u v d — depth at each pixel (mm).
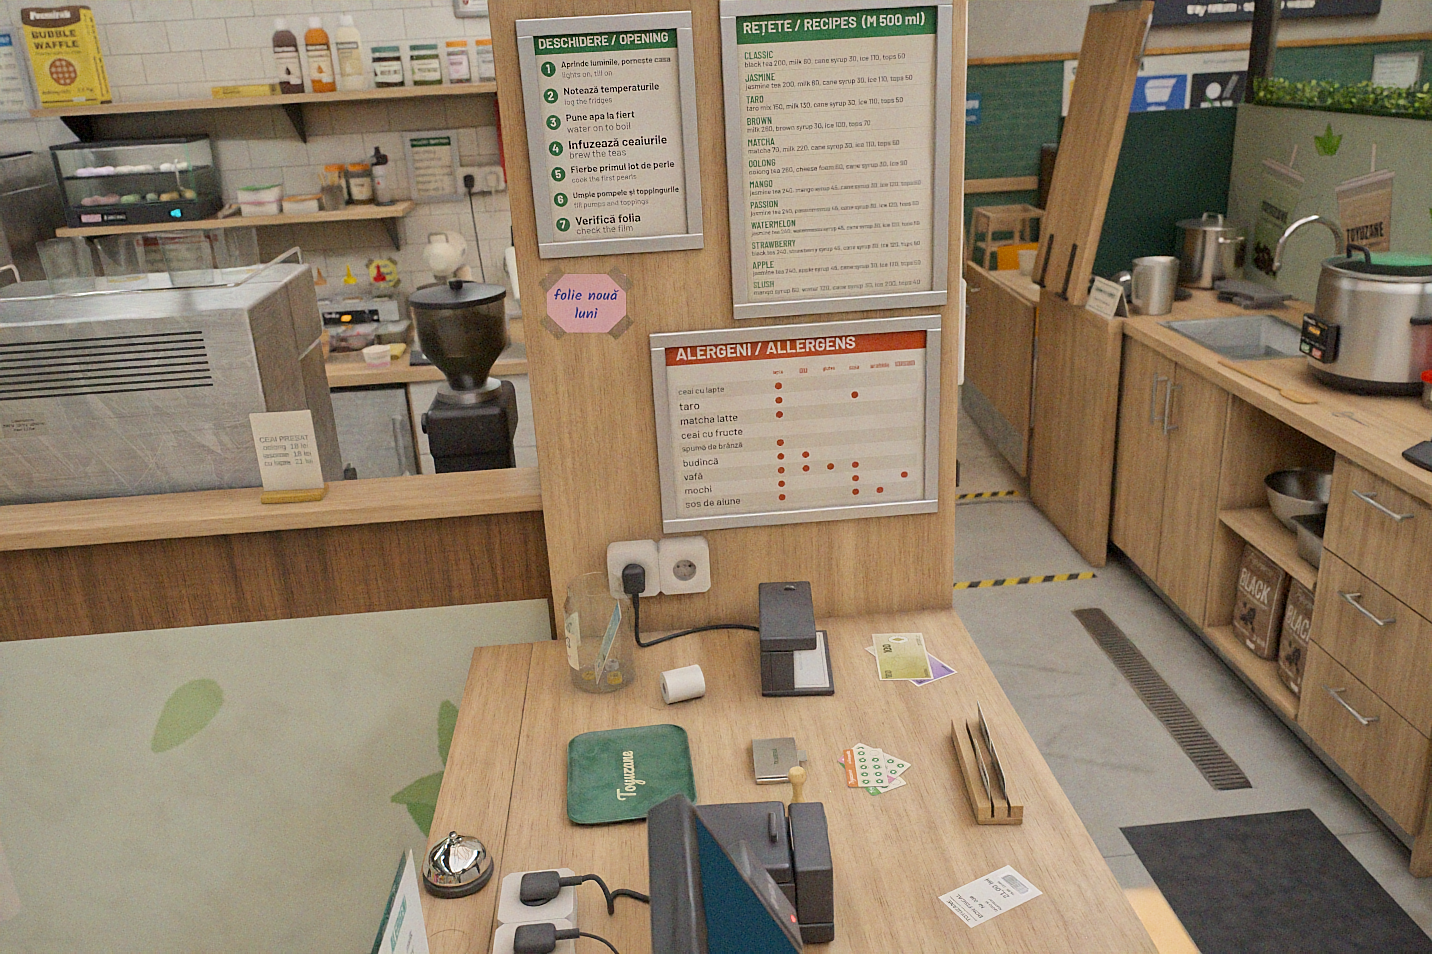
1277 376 3143
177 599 1978
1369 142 3531
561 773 1585
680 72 1643
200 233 4141
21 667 1999
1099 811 2850
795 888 1236
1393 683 2570
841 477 1884
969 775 1487
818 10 1629
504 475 1985
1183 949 2414
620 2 1614
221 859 2162
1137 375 3781
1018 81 7404
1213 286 4164
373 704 2075
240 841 2152
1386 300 2830
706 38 1639
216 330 1926
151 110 3775
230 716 2061
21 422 1953
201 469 2006
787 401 1832
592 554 1898
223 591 1979
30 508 1953
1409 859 2633
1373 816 2762
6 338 1904
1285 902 2519
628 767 1583
